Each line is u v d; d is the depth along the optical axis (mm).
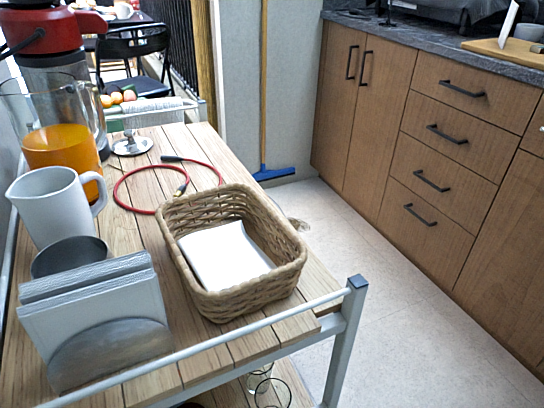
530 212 1029
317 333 443
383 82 1432
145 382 377
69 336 337
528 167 1005
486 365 1243
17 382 375
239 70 1649
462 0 1188
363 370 1219
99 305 332
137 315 359
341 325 459
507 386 1186
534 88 944
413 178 1407
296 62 1750
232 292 397
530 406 1136
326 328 451
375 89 1482
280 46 1672
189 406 592
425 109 1277
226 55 1588
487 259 1193
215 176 707
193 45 2413
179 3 2502
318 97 1878
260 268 501
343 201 2011
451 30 1335
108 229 573
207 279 461
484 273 1216
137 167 728
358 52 1522
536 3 1256
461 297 1330
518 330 1151
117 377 340
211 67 1725
